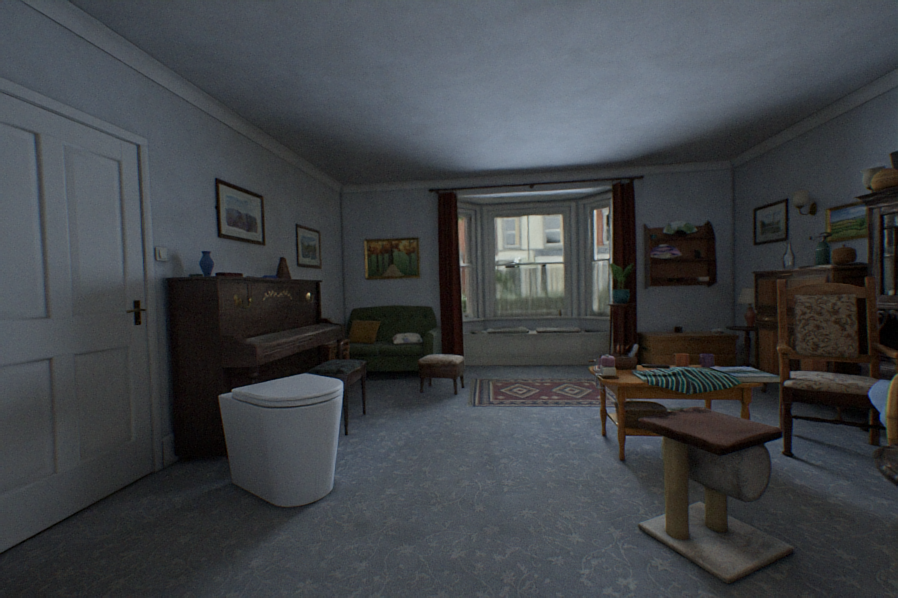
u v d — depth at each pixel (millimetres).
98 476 2200
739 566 1528
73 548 1802
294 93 2993
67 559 1728
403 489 2214
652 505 1994
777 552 1603
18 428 1852
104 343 2246
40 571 1661
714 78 2966
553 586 1477
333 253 5382
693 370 2469
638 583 1483
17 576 1638
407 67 2683
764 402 3624
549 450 2681
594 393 4031
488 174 5254
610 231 5444
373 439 2967
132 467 2399
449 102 3199
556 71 2789
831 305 2750
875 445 2652
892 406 1693
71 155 2108
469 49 2503
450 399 3974
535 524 1857
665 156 4741
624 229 5075
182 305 2624
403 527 1862
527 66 2715
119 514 2064
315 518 1959
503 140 4057
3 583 1602
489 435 2980
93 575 1622
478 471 2403
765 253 4467
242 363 2583
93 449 2181
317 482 2111
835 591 1436
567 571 1551
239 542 1793
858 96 3286
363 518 1946
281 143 3971
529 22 2268
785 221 4150
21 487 1862
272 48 2444
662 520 1827
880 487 2131
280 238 4072
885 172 2708
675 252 5071
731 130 3998
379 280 5632
